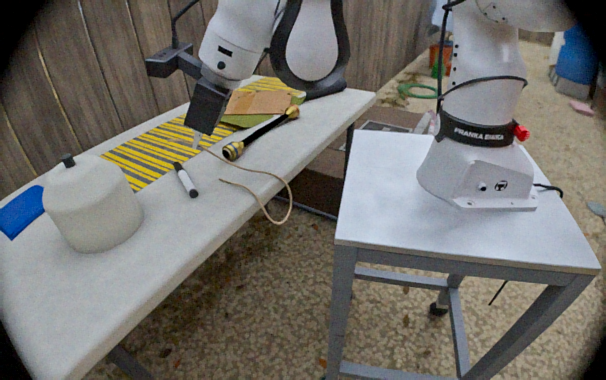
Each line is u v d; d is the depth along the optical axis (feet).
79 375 1.007
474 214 1.518
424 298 3.834
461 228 1.439
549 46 20.769
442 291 3.360
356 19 6.894
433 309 3.544
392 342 3.384
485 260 1.300
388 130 5.709
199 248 1.462
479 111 1.315
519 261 1.259
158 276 1.309
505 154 1.422
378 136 2.259
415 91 10.418
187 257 1.410
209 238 1.511
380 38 8.787
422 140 2.190
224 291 4.025
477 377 2.106
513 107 1.305
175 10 2.949
